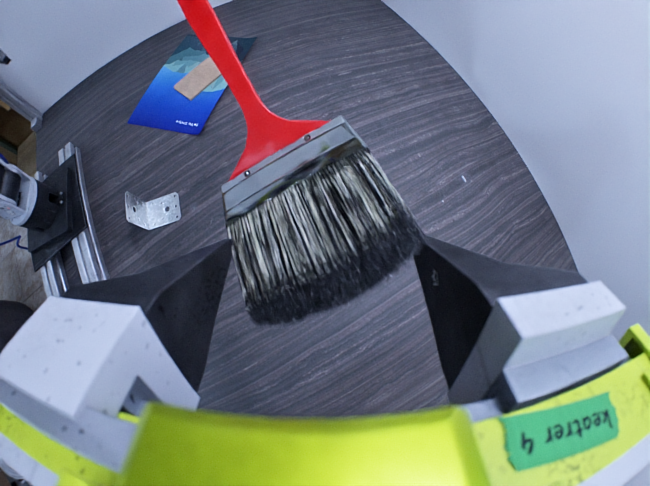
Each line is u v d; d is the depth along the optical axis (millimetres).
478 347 53
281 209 105
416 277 443
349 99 496
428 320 432
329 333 416
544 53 318
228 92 481
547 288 51
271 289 98
